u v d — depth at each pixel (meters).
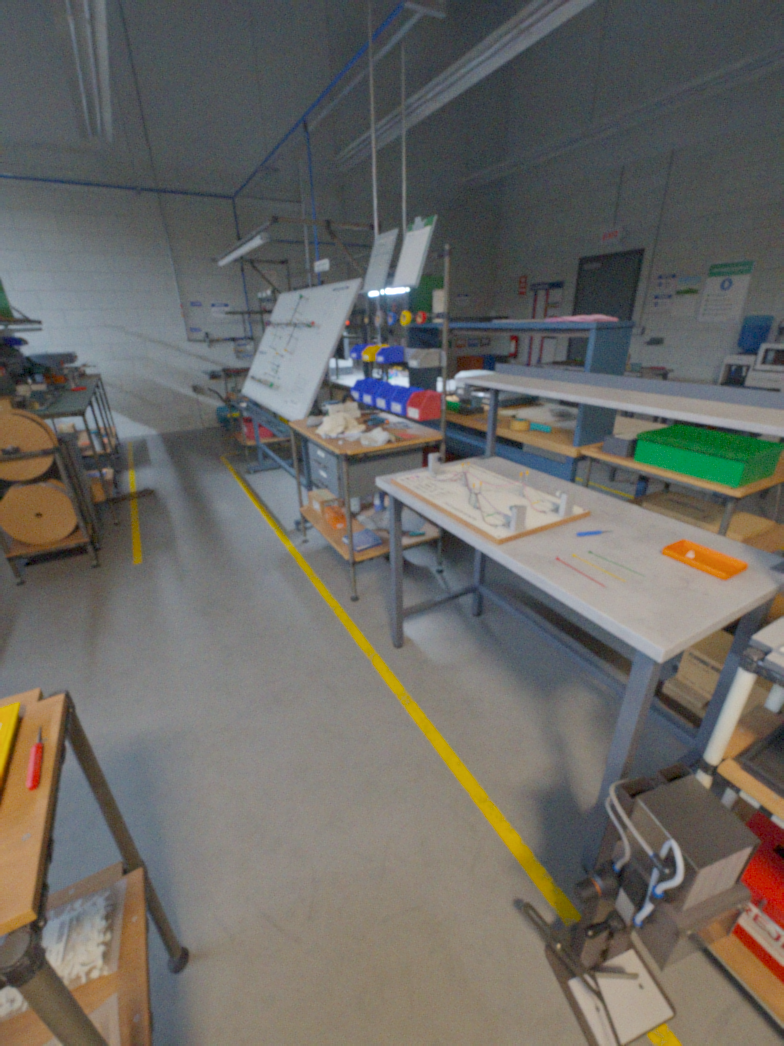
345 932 1.142
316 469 2.518
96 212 5.249
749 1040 0.958
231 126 5.632
